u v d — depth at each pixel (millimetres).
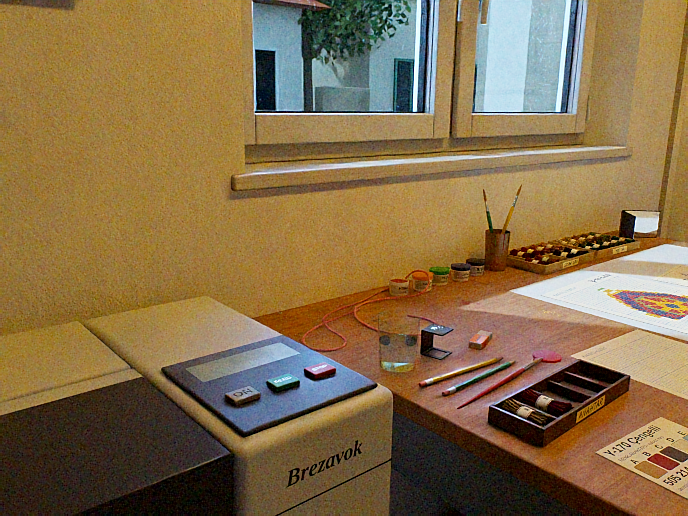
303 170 1146
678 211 2232
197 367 698
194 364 707
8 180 841
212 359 722
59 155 877
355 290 1307
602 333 1089
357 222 1272
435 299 1267
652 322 1145
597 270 1511
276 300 1177
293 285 1197
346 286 1288
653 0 1874
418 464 854
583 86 1943
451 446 799
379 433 661
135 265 982
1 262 856
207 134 1017
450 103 1563
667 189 2207
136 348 766
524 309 1212
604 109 1982
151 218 984
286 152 1298
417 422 828
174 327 839
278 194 1132
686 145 2178
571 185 1782
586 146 1941
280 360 721
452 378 901
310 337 1052
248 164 1234
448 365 946
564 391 839
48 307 909
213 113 1017
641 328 1116
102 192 926
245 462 552
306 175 1149
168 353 752
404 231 1368
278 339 785
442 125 1559
